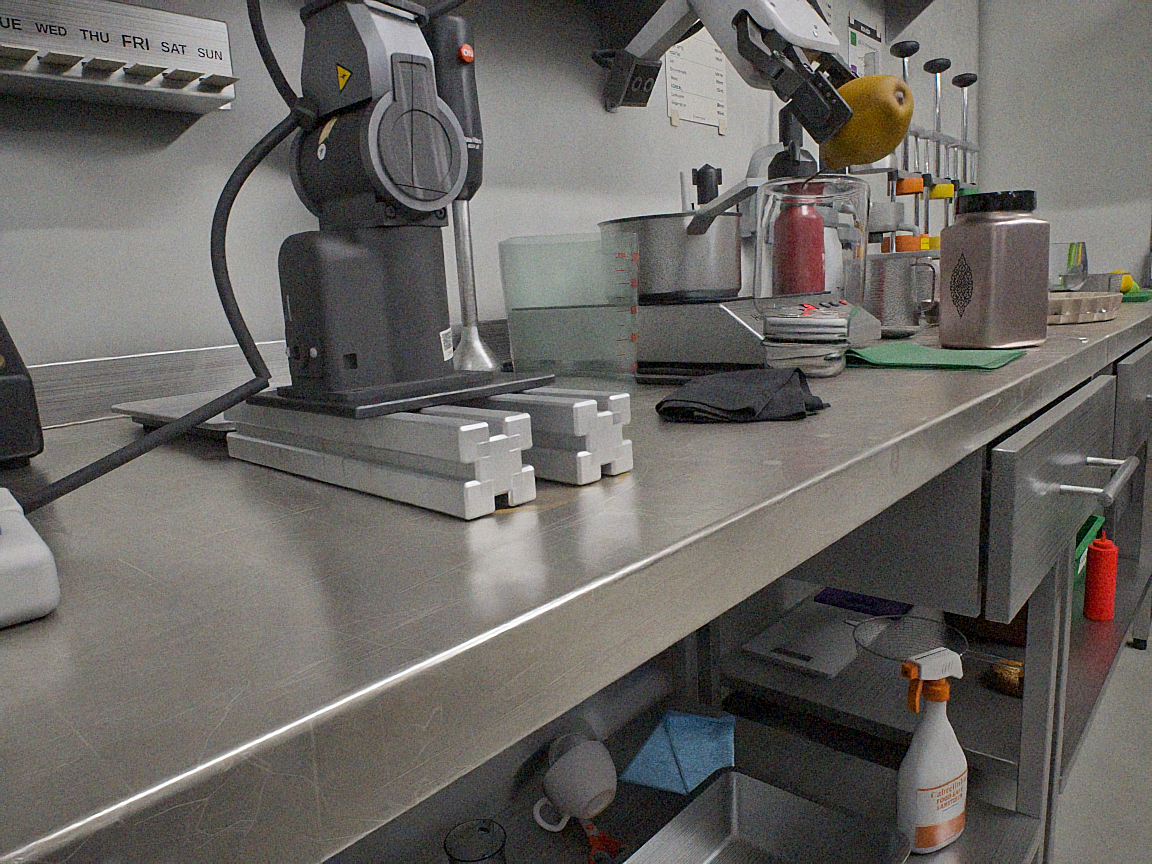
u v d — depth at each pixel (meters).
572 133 1.233
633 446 0.471
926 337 1.089
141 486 0.445
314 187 0.429
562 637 0.247
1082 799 1.448
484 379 0.447
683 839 0.994
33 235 0.715
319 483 0.425
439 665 0.212
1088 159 2.542
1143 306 1.497
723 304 0.823
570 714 1.333
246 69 0.849
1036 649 1.035
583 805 1.091
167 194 0.799
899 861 0.876
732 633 1.717
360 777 0.195
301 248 0.395
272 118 0.875
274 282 0.892
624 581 0.269
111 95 0.717
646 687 1.492
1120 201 2.504
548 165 1.199
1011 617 0.606
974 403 0.558
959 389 0.611
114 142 0.759
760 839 1.050
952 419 0.521
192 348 0.807
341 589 0.265
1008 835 1.040
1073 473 0.753
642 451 0.455
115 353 0.775
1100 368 0.940
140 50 0.701
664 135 1.407
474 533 0.319
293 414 0.434
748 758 1.258
